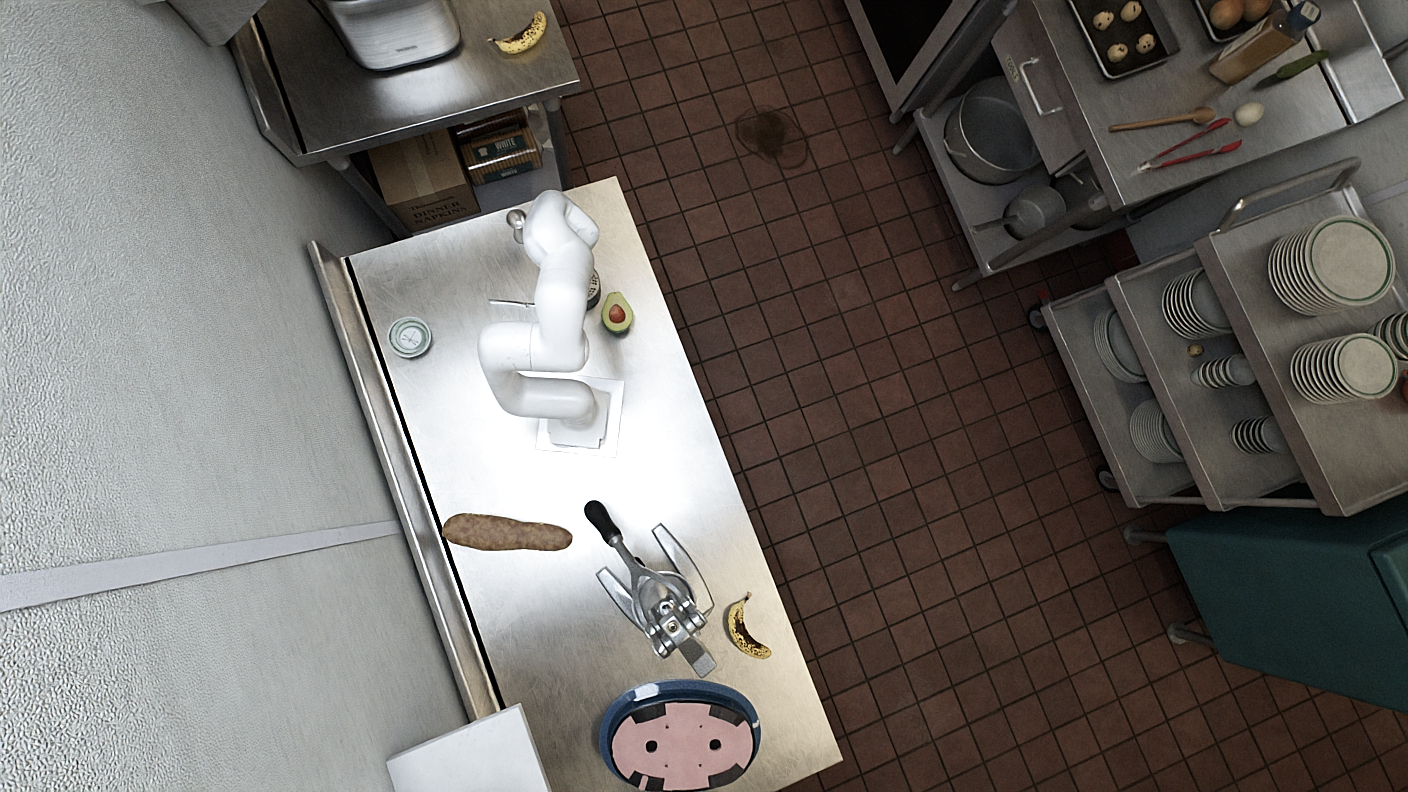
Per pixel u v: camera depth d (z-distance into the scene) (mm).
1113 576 2417
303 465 953
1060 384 2495
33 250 604
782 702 1367
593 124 2421
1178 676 2394
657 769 1260
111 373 639
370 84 1422
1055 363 2504
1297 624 1897
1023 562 2385
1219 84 1670
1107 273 2580
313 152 1390
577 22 2470
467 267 1414
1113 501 2456
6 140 625
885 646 2288
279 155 1354
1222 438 1982
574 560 1358
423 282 1399
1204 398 1993
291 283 1162
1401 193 1691
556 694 1319
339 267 1369
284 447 917
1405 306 1729
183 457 696
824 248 2459
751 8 2558
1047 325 2344
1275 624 1964
